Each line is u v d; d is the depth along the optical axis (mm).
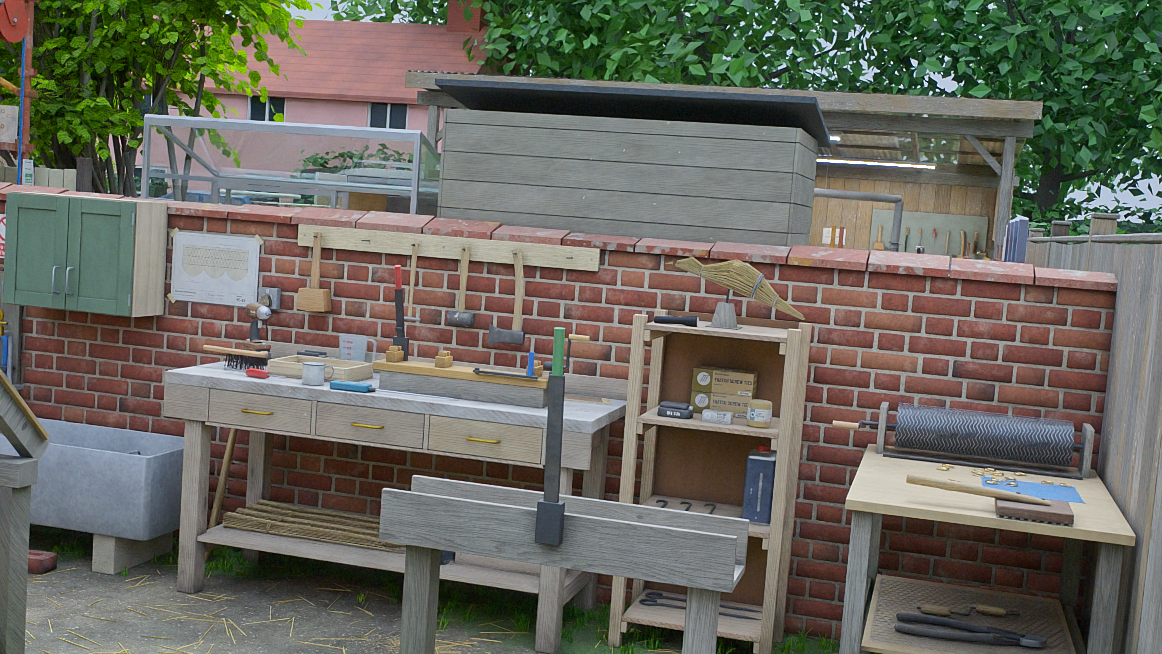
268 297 5618
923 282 4944
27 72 8768
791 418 4643
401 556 5038
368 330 5568
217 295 5743
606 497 5332
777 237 5304
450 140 5653
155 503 5274
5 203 5704
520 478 5427
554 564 3145
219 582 5314
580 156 5502
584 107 5774
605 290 5282
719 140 5342
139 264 5611
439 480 3414
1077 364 4815
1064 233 8073
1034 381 4859
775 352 5044
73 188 8973
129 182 9846
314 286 5540
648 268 5223
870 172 17644
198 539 5114
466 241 5395
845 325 5032
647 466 5164
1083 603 4810
